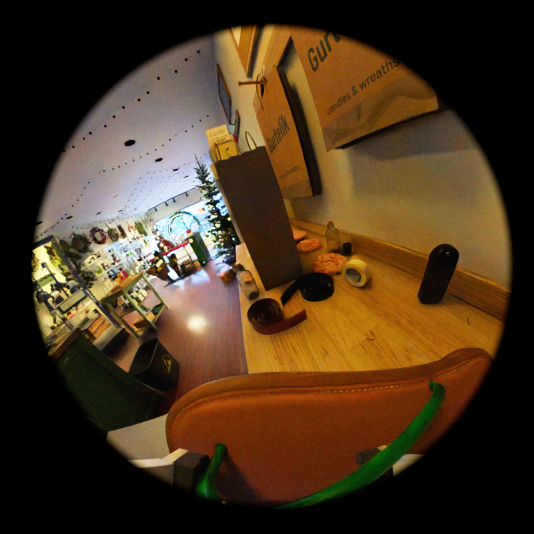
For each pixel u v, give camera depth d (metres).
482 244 0.130
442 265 0.159
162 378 0.987
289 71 0.301
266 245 0.339
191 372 1.188
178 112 1.288
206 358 1.291
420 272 0.239
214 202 2.124
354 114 0.192
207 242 6.396
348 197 0.372
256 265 0.351
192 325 1.801
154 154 1.921
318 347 0.212
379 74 0.120
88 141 0.899
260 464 0.051
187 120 1.511
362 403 0.063
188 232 3.644
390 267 0.303
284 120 0.390
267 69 0.347
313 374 0.076
